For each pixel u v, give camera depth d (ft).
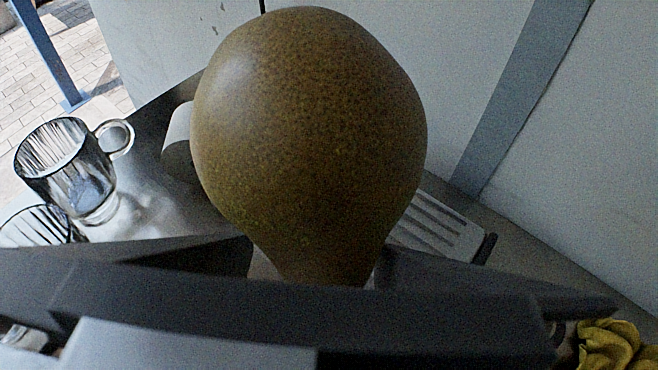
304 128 0.262
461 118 1.047
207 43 1.727
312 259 0.328
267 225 0.311
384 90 0.286
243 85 0.277
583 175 0.875
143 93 2.993
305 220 0.294
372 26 1.039
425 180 1.247
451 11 0.845
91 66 5.568
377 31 1.040
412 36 0.972
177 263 0.206
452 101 1.029
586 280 1.021
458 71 0.949
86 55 5.794
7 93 5.163
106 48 5.917
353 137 0.268
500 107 0.926
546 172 0.956
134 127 1.364
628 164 0.761
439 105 1.072
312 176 0.272
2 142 4.442
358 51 0.288
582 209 0.941
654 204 0.763
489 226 1.139
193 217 1.122
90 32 6.325
